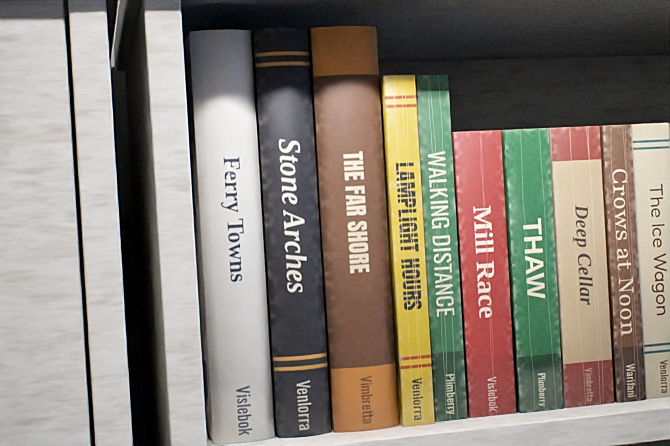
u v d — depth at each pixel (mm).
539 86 963
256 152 635
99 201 582
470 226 662
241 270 629
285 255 633
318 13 682
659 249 691
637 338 685
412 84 648
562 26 790
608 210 680
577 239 677
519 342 667
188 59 641
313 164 640
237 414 628
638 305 685
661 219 691
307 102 638
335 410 642
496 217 666
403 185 647
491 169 665
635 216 685
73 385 581
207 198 627
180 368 592
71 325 581
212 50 625
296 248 634
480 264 663
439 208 657
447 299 658
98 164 582
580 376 677
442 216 657
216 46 626
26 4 576
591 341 679
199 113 627
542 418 649
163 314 590
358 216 641
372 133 645
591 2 698
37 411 577
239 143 629
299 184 634
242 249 629
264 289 636
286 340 634
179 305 592
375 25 739
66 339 580
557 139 674
